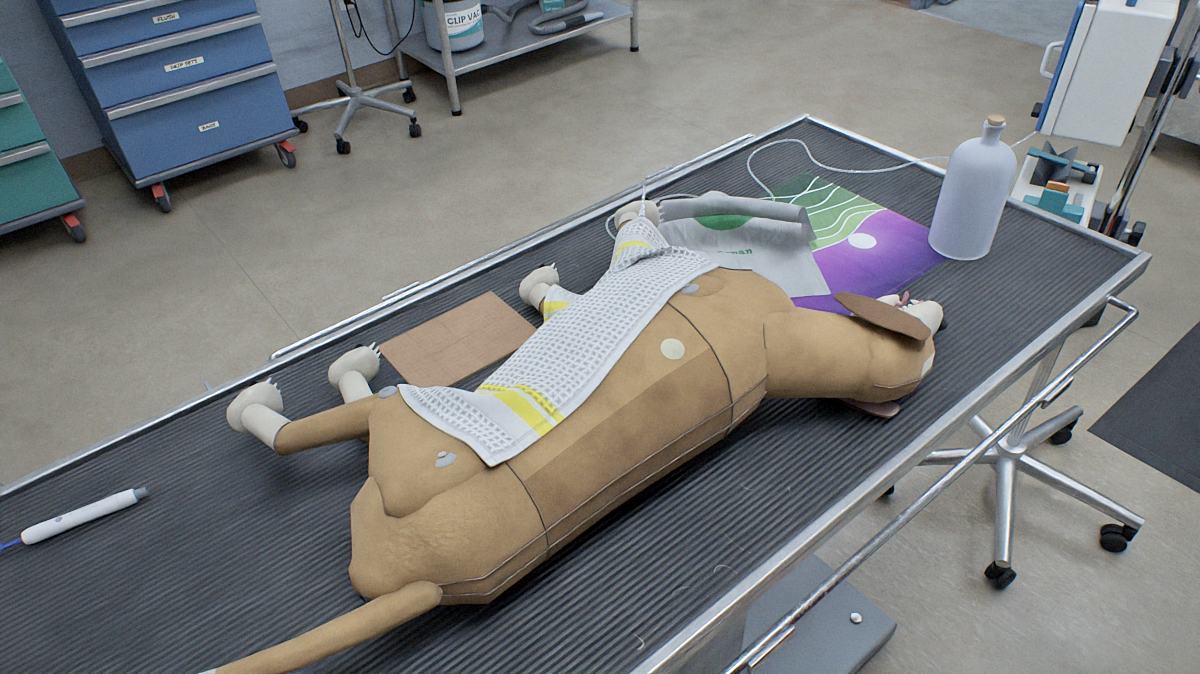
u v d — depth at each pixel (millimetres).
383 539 671
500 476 685
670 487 852
